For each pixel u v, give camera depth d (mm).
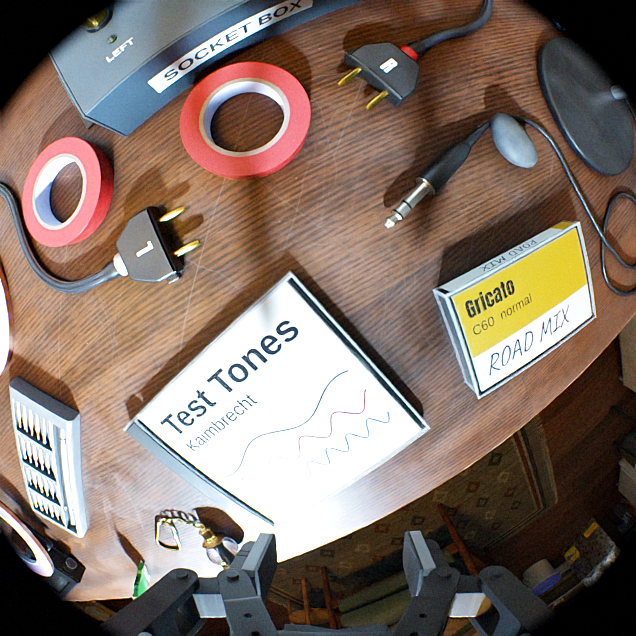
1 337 156
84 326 167
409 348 188
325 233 166
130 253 146
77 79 90
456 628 947
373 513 224
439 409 202
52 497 193
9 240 145
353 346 181
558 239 161
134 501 207
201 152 135
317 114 148
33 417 168
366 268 173
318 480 198
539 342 178
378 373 186
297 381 177
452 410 203
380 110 150
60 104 126
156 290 166
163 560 231
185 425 180
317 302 176
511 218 171
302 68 140
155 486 203
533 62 141
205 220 159
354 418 187
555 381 208
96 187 133
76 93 92
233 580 92
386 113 150
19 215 139
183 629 73
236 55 132
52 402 174
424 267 175
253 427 183
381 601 1063
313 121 149
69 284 152
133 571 238
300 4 109
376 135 154
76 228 138
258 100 143
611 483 1660
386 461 210
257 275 169
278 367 174
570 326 178
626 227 179
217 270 167
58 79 119
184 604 82
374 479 213
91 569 239
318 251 168
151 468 198
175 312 170
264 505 202
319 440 189
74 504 190
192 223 159
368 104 141
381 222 167
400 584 1115
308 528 224
